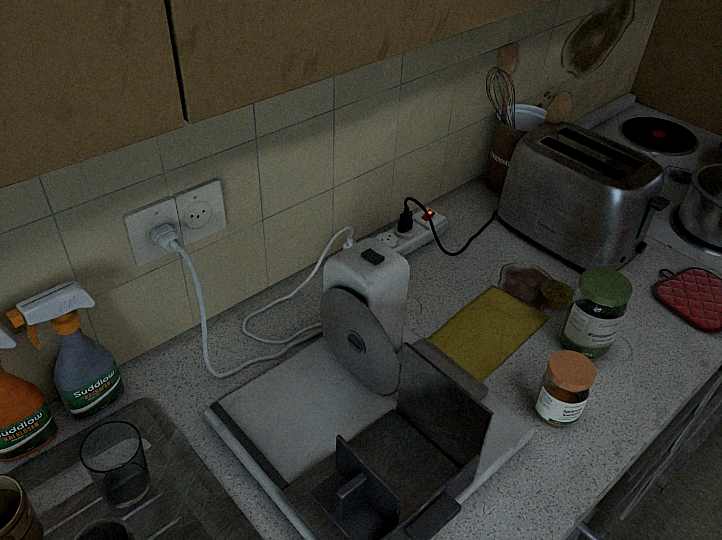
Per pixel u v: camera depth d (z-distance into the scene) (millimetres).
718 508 1803
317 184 1070
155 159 828
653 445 1117
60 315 787
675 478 1870
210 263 995
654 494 1829
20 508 702
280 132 952
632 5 1502
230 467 852
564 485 849
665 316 1103
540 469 866
